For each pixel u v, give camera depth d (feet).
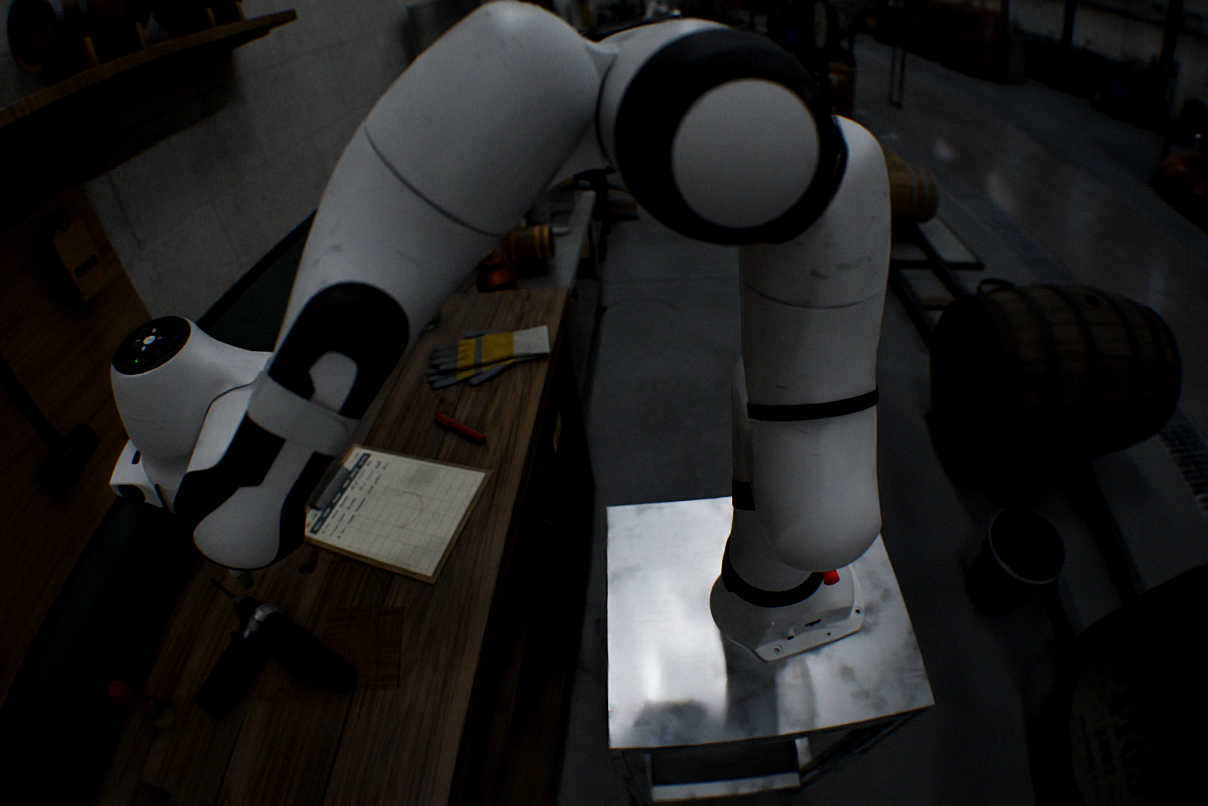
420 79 0.759
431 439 3.255
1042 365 4.245
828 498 1.253
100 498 2.205
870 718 1.827
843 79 15.015
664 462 6.638
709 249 10.637
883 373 7.301
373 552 2.635
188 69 2.668
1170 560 4.062
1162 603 2.237
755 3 56.082
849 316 1.073
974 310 5.112
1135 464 5.193
